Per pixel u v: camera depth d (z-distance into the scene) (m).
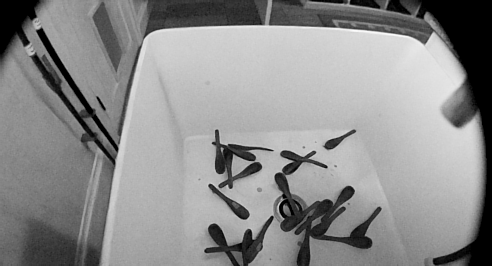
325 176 0.607
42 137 0.701
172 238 0.442
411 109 0.479
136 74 0.336
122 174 0.257
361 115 0.638
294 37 0.430
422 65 0.433
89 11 0.999
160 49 0.425
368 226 0.528
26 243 0.593
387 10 2.195
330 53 0.464
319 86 0.541
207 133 0.656
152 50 0.408
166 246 0.398
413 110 0.473
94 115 0.951
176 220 0.488
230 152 0.629
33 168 0.653
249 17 2.052
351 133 0.665
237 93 0.541
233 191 0.580
